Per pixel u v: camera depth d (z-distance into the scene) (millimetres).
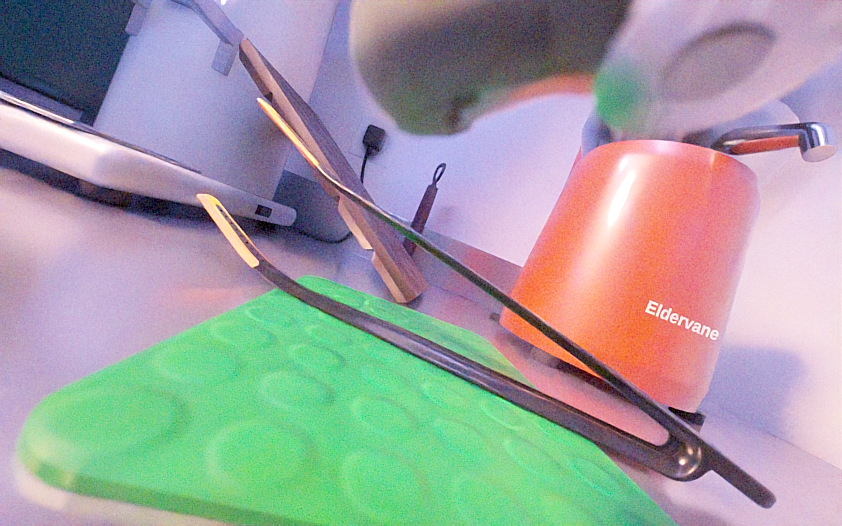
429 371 131
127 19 403
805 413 415
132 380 62
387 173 611
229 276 160
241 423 62
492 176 623
